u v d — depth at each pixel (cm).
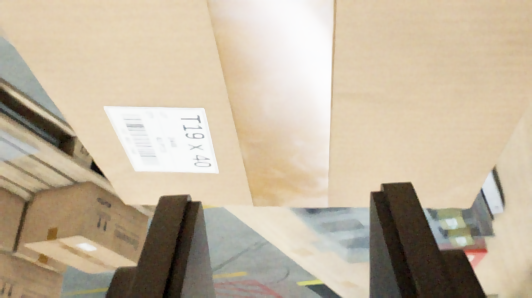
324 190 35.3
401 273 8.3
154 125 29.4
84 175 221.4
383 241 9.2
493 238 80.4
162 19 22.6
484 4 21.1
